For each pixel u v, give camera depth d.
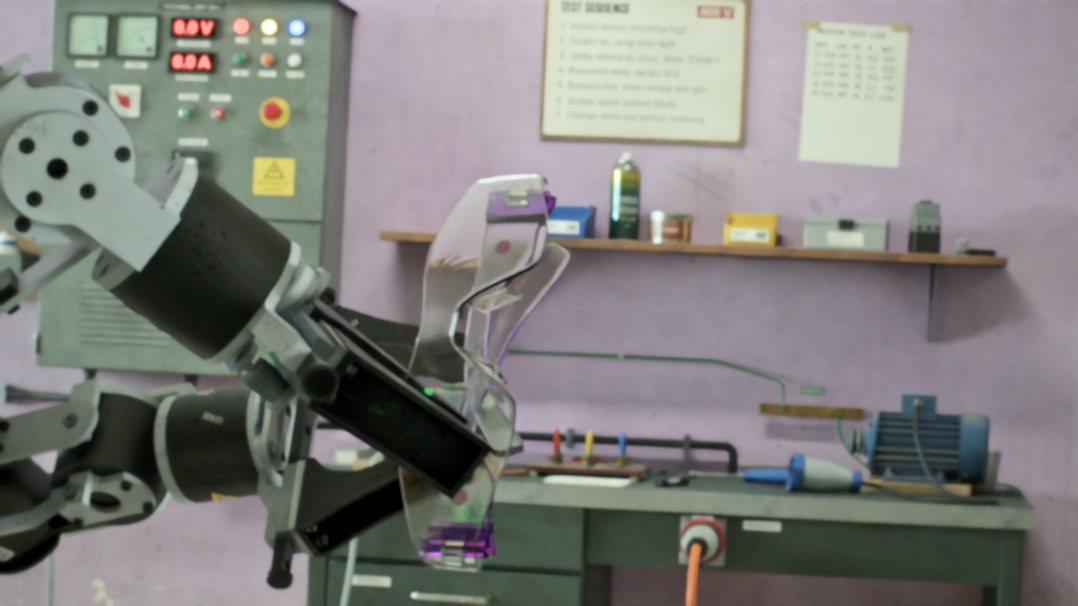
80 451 1.210
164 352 5.118
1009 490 4.984
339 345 0.863
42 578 5.361
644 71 5.187
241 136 5.102
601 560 4.594
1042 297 5.076
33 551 1.269
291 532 1.155
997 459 4.867
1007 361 5.084
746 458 5.156
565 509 4.586
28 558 1.271
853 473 4.651
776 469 4.871
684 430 5.174
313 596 4.666
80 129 0.846
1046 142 5.079
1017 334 5.082
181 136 5.119
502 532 4.602
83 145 0.848
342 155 5.233
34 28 5.380
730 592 5.157
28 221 0.854
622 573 5.188
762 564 4.553
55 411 1.225
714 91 5.166
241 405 1.192
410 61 5.264
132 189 0.855
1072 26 5.074
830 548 4.536
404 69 5.265
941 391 5.102
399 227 5.262
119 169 0.858
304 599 5.280
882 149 5.124
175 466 1.198
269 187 5.092
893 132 5.121
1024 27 5.088
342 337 0.887
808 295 5.142
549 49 5.215
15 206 0.846
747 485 4.794
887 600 5.112
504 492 4.594
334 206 5.179
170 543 5.323
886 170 5.123
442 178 5.251
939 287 5.105
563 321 5.212
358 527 1.169
